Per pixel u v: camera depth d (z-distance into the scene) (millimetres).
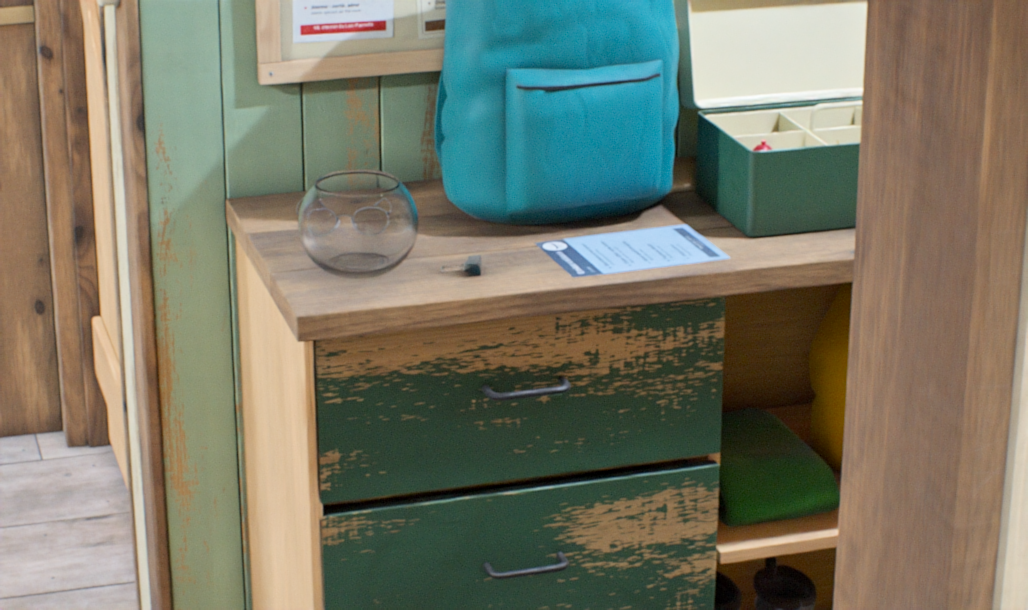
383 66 3206
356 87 3224
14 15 4377
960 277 844
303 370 2857
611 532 3063
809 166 3048
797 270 2981
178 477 3348
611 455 3023
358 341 2862
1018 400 859
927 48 849
